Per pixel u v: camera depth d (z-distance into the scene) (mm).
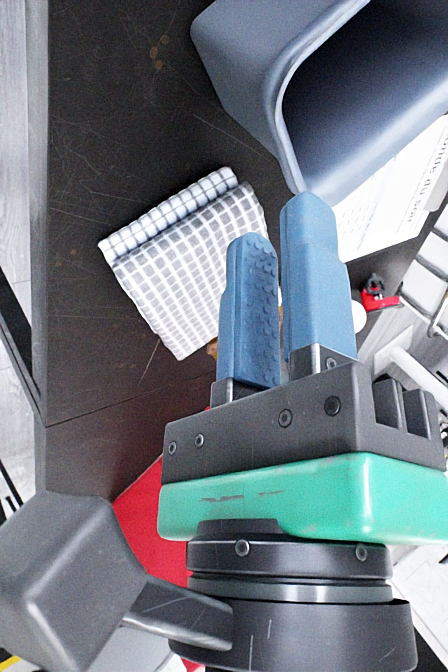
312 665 88
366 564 102
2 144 1044
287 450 110
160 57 354
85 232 420
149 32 338
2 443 1723
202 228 409
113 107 359
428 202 731
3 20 899
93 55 327
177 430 149
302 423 108
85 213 407
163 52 353
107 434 663
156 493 777
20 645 69
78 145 363
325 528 95
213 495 124
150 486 787
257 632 91
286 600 96
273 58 282
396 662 93
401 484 97
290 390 115
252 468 117
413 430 116
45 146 354
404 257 829
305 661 88
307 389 111
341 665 88
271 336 162
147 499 780
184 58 365
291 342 131
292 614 91
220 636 90
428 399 118
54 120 341
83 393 571
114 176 399
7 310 662
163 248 405
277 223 565
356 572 100
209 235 413
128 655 1675
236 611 94
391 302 762
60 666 66
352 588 98
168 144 408
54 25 302
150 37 340
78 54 321
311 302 130
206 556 107
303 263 137
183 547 724
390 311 3023
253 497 112
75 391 560
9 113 1011
